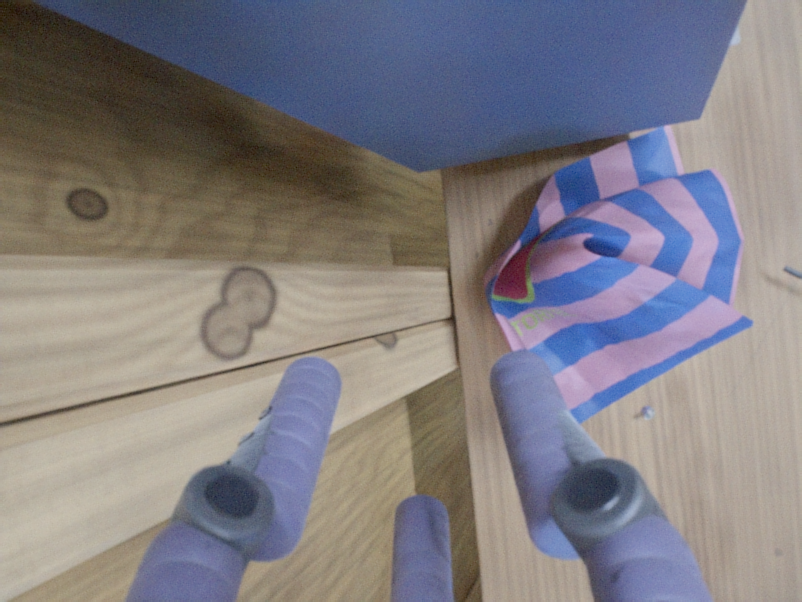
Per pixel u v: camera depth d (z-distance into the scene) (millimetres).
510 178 385
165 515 162
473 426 406
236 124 345
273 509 83
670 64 212
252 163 357
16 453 123
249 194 351
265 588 332
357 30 162
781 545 332
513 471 97
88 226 245
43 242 225
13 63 219
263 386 206
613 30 178
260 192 362
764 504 334
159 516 159
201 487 80
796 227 320
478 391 403
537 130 289
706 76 230
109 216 255
